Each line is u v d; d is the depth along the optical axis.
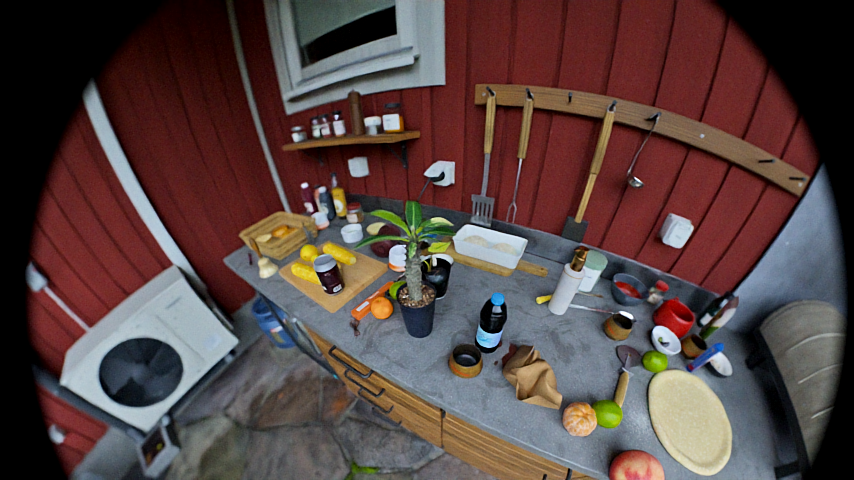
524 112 0.514
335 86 0.728
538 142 0.582
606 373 0.464
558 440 0.371
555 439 0.373
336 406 1.276
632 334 0.540
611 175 0.531
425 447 1.116
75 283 0.477
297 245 0.885
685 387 0.402
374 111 0.753
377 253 0.800
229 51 0.705
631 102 0.376
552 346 0.529
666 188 0.462
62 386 0.396
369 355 0.524
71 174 0.342
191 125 0.765
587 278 0.633
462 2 0.390
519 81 0.492
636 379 0.443
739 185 0.330
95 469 0.525
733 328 0.507
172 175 0.789
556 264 0.779
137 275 0.775
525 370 0.442
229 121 0.926
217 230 1.142
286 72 0.758
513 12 0.371
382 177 0.954
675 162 0.410
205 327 0.969
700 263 0.505
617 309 0.611
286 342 1.515
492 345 0.494
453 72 0.548
